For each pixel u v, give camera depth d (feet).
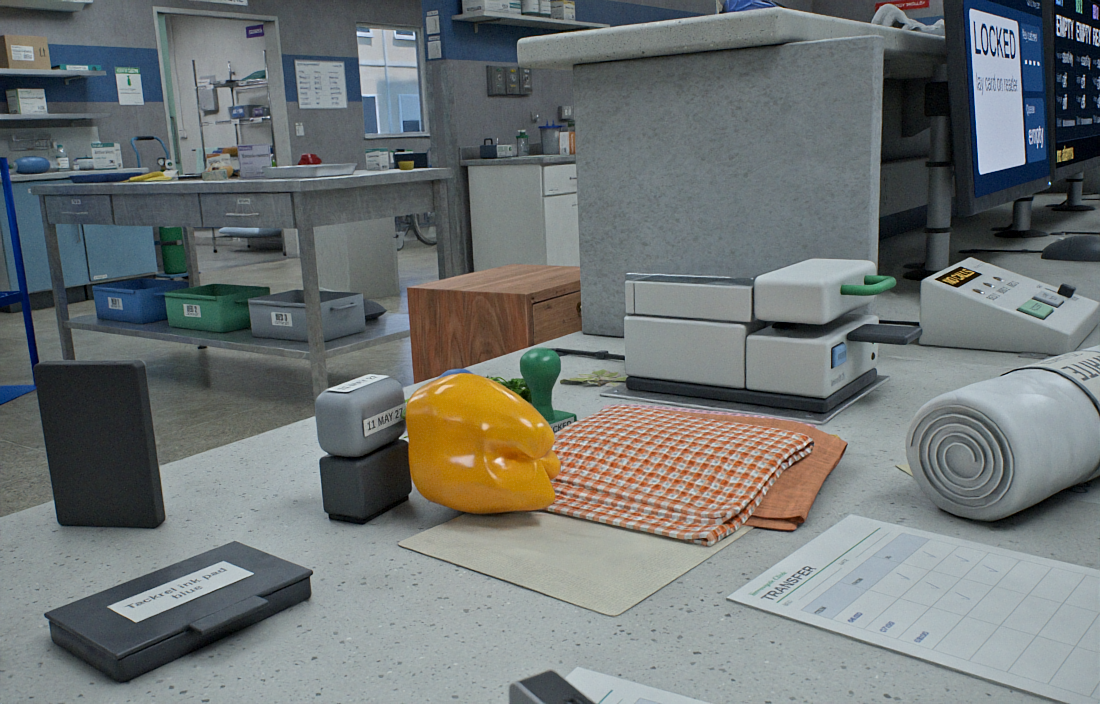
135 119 26.152
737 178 3.620
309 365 15.478
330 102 31.351
